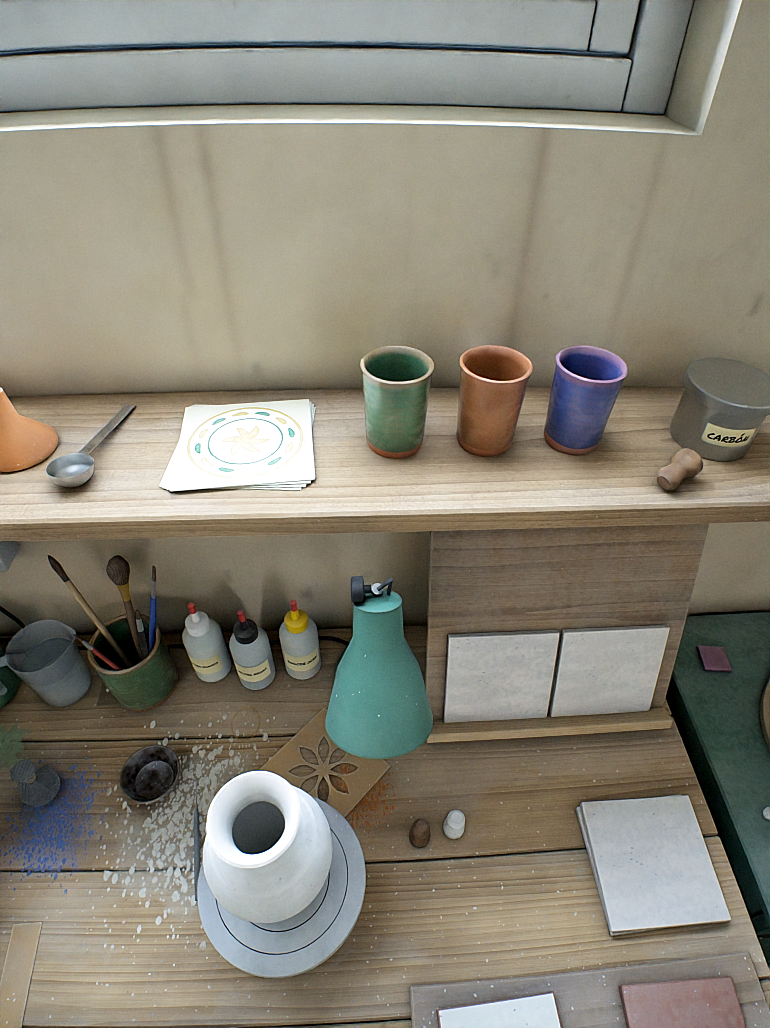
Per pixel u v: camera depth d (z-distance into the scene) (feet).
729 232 1.816
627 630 2.579
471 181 1.681
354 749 1.757
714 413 1.796
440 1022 1.925
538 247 1.828
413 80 1.708
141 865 2.326
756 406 1.725
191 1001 2.007
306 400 2.059
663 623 2.613
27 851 2.336
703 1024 1.913
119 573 2.560
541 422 2.023
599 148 1.632
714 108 1.565
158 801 2.512
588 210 1.754
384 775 2.621
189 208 1.688
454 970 2.101
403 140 1.596
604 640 2.593
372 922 2.210
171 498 1.714
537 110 1.767
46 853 2.339
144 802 2.418
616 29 1.646
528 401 2.113
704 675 3.012
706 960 2.082
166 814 2.474
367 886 2.301
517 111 1.742
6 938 2.112
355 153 1.613
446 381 2.160
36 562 2.726
